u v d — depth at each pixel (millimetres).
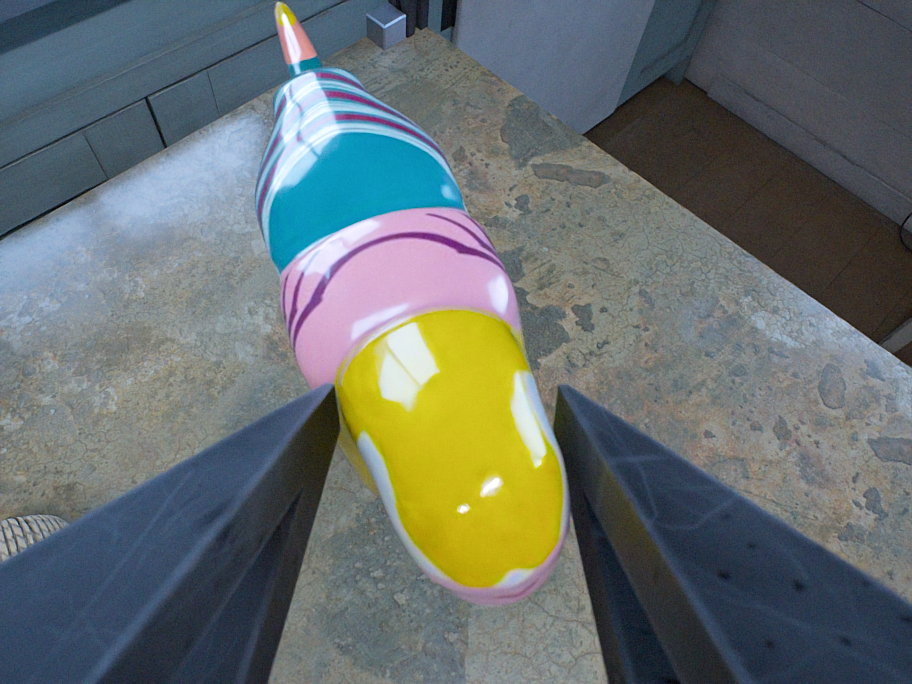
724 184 1711
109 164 710
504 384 91
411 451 86
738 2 1664
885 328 1530
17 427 441
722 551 63
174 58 681
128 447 441
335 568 415
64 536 65
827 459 481
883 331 1525
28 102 612
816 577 59
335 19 802
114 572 60
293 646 392
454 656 397
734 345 523
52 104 622
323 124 139
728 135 1802
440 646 399
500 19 1031
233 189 555
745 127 1824
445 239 120
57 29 588
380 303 112
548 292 532
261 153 577
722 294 546
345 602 406
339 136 136
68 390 457
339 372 109
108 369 467
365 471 123
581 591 421
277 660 387
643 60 1579
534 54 1177
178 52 680
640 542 70
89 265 507
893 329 1530
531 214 570
